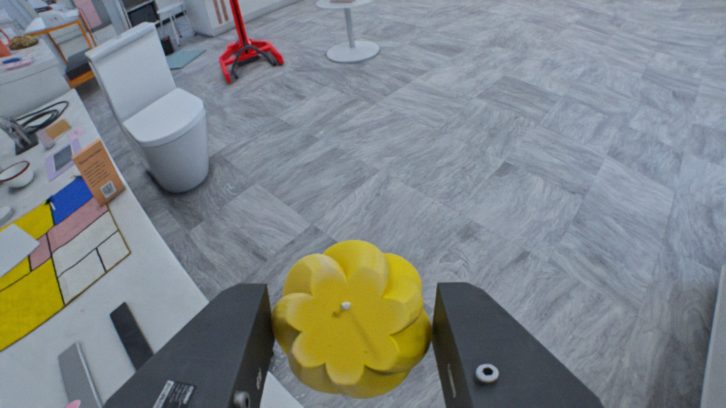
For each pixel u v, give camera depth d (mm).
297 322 109
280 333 122
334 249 141
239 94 2495
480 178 1663
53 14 2656
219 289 1385
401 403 1032
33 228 602
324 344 107
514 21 3101
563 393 79
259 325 115
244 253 1500
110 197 627
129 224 577
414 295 116
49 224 600
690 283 1131
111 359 399
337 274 112
